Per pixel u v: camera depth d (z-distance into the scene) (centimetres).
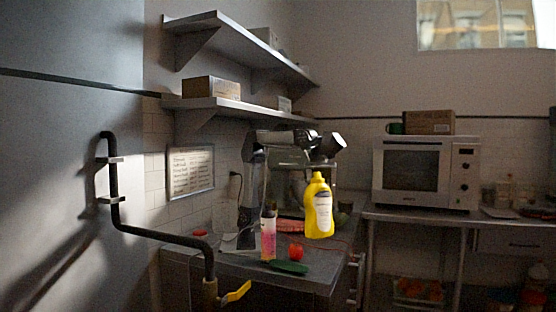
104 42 86.0
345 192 227.3
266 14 198.8
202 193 137.6
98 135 86.1
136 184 100.7
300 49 246.9
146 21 101.8
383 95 222.3
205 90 106.2
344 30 231.0
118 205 87.2
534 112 180.4
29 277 65.9
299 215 150.4
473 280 202.1
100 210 87.2
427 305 171.8
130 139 97.8
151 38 104.7
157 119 109.7
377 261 231.2
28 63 65.2
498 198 169.0
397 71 217.0
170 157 116.4
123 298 94.8
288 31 240.7
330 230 80.5
